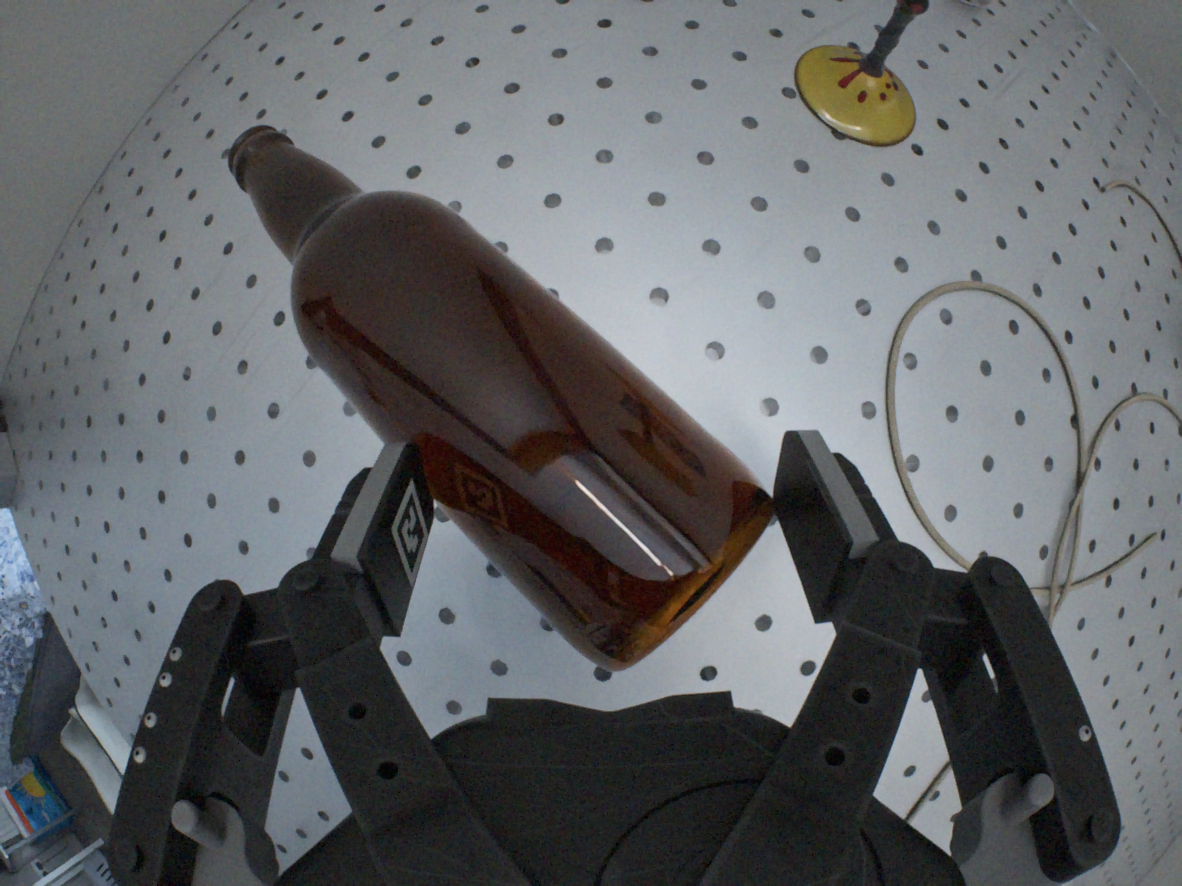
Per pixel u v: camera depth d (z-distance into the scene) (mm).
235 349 184
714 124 172
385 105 179
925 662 80
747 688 175
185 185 186
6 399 198
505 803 52
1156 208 154
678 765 56
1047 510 167
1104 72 156
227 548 185
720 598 175
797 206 171
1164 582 161
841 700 55
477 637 180
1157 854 155
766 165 172
